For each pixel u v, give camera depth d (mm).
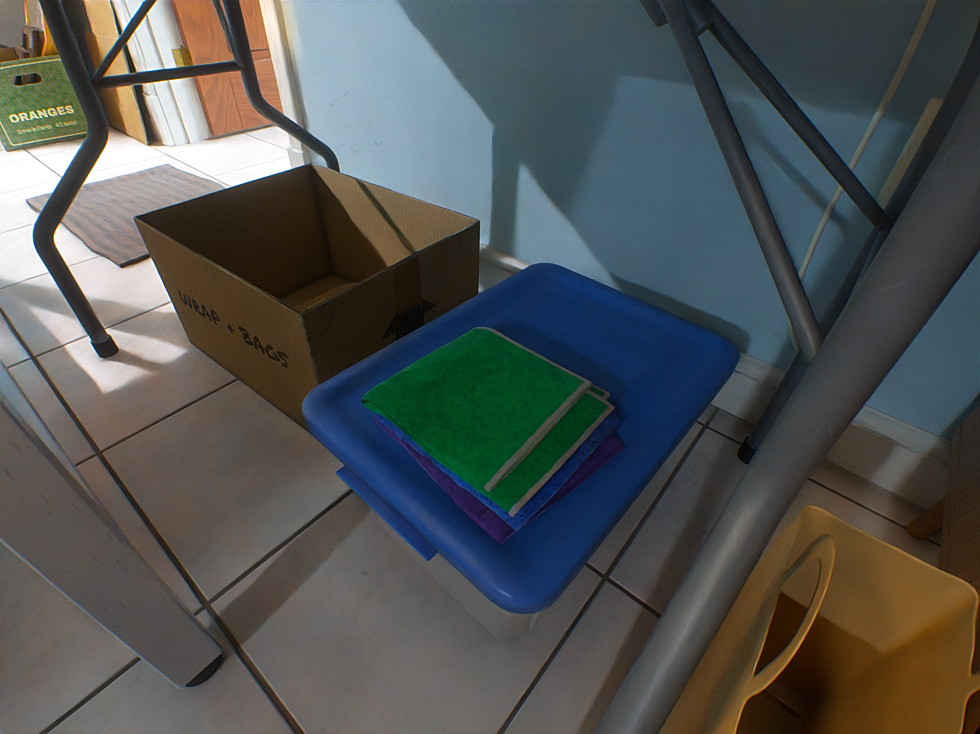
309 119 1120
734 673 305
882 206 517
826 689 435
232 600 518
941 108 303
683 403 476
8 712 426
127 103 1666
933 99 451
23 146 1652
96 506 323
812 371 200
